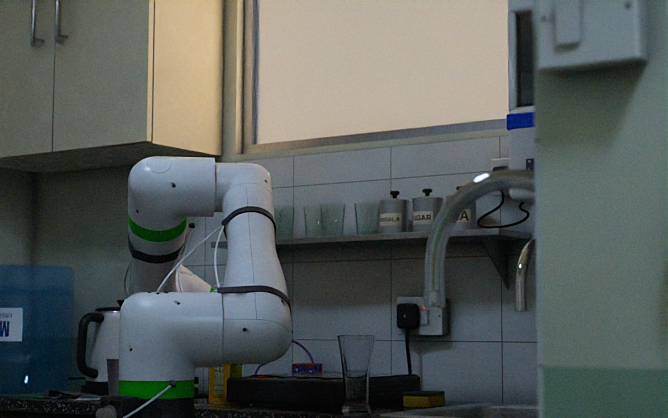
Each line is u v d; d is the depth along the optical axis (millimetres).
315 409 2516
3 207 3606
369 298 2977
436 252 1384
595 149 1034
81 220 3581
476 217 2827
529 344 2723
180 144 3148
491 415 2603
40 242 3674
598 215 1027
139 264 2573
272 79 3276
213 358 2130
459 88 2943
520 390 2726
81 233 3577
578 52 1012
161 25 3112
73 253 3588
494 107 2884
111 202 3517
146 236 2490
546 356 1043
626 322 1005
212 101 3267
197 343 2110
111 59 3141
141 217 2459
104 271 3509
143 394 2088
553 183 1053
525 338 2730
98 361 3042
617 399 1004
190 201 2431
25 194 3679
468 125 2900
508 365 2748
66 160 3385
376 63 3088
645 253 1001
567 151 1049
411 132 2990
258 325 2132
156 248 2511
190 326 2107
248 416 2460
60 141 3224
